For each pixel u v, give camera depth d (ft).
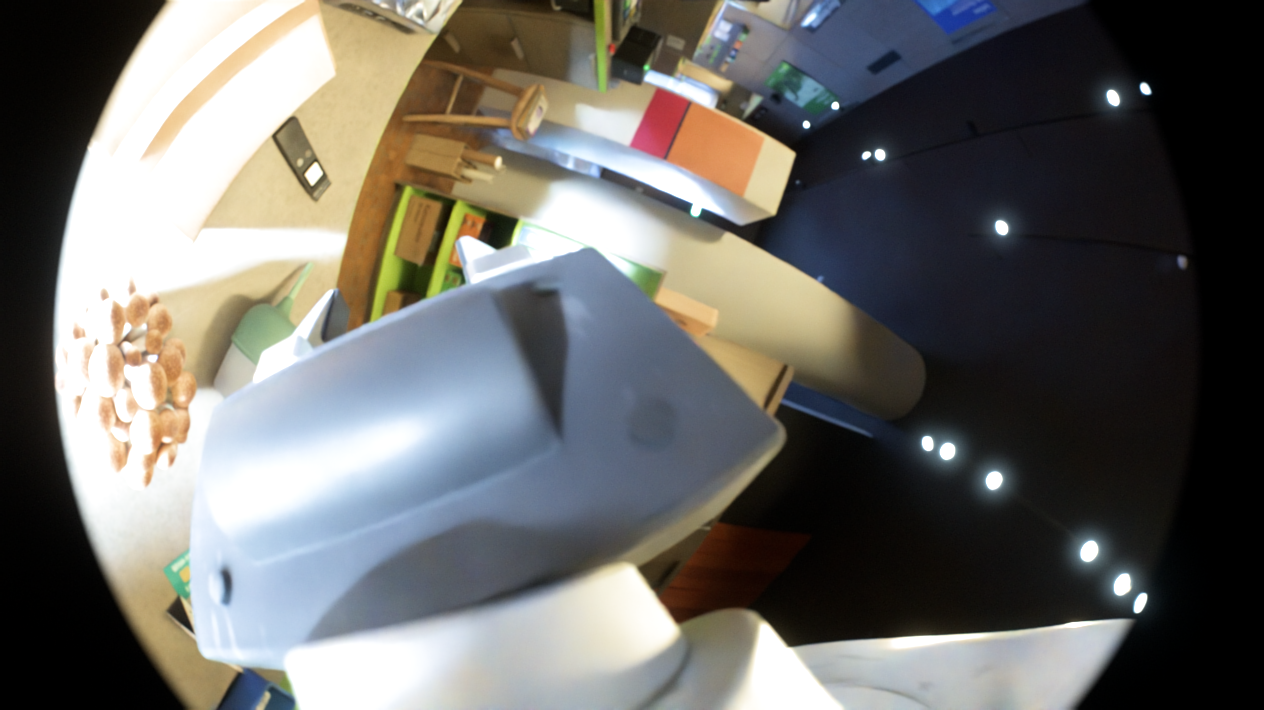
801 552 10.448
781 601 9.833
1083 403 2.258
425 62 3.103
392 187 4.184
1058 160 2.652
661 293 5.132
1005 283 5.439
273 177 0.433
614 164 7.070
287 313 0.593
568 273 0.214
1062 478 2.340
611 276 0.213
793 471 9.658
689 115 5.525
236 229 0.372
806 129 21.632
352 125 0.631
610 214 6.662
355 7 0.308
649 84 5.323
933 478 6.534
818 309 7.418
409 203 4.447
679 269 6.916
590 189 6.724
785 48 13.650
